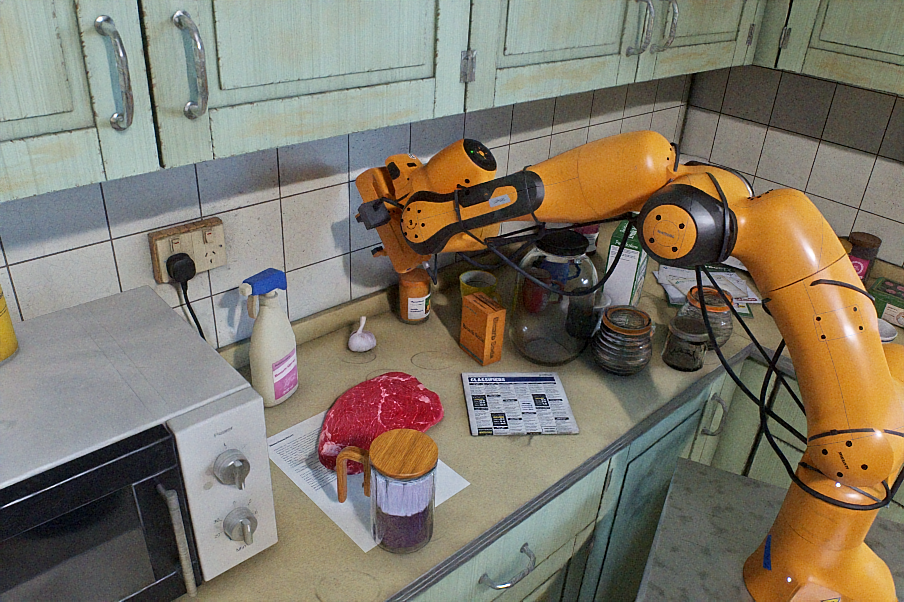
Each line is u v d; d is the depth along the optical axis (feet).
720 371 4.739
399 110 3.153
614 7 3.905
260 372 3.917
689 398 4.525
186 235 3.708
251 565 3.078
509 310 5.196
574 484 3.879
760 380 5.082
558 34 3.678
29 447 2.391
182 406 2.641
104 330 3.067
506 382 4.371
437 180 3.760
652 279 5.772
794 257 2.630
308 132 2.875
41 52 2.098
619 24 4.019
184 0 2.323
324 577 3.047
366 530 3.294
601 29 3.905
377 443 3.084
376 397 4.094
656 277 5.809
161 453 2.502
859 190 5.956
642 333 4.375
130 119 2.255
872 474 2.460
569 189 3.142
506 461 3.767
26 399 2.618
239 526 2.823
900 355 2.804
